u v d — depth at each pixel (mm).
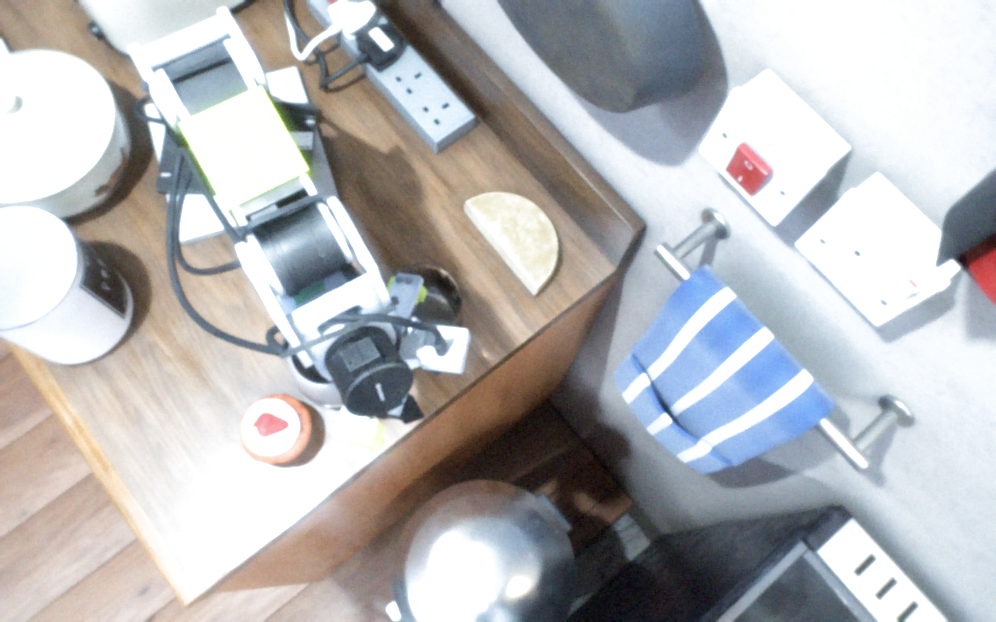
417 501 1594
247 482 887
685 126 708
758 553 947
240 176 588
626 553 1753
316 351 612
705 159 715
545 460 1810
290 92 1027
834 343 732
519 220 968
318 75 1054
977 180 490
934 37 453
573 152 909
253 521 875
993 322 554
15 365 1830
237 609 1686
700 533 1350
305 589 1704
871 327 671
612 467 1757
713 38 605
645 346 874
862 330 685
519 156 1013
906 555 880
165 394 914
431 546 1155
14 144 864
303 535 992
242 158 591
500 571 1137
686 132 713
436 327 644
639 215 890
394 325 736
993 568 752
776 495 1080
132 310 932
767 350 710
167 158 981
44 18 1065
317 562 1297
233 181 587
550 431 1831
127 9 961
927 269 528
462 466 1643
